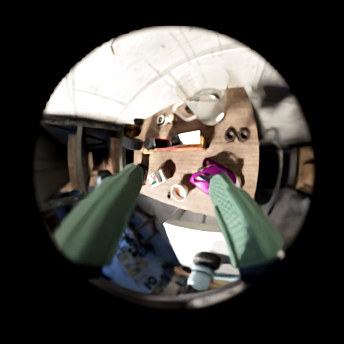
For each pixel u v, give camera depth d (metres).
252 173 0.156
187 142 0.149
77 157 0.217
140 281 1.212
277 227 0.426
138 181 0.064
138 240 1.456
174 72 0.124
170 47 0.052
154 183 0.275
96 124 0.295
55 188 0.191
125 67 0.083
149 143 0.189
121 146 0.438
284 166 0.387
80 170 0.234
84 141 0.454
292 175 0.358
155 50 0.057
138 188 0.065
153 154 0.364
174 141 0.171
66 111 0.104
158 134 0.334
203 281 0.118
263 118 0.230
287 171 0.360
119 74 0.097
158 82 0.158
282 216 0.408
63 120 0.119
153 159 0.367
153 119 0.344
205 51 0.054
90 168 0.851
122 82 0.127
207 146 0.213
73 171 0.224
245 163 0.167
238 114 0.154
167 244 1.994
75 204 1.962
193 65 0.098
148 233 2.603
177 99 0.248
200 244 0.272
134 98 0.214
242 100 0.135
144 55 0.065
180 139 0.159
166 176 0.293
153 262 2.336
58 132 0.165
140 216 2.157
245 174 0.169
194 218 1.346
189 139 0.146
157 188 0.375
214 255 0.222
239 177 0.180
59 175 0.271
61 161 0.319
